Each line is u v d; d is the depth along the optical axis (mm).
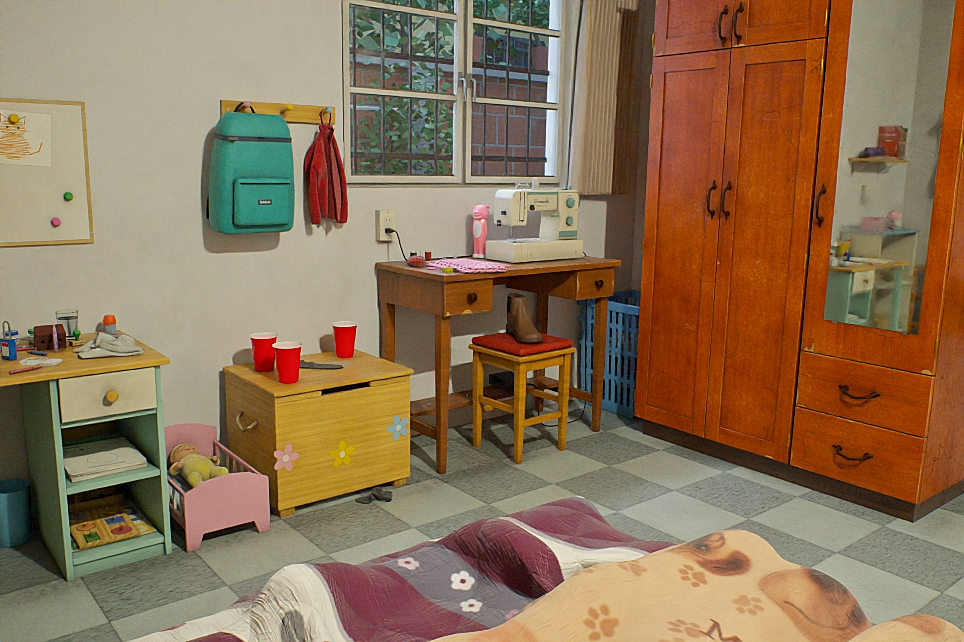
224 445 2877
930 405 2509
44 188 2379
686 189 3130
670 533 2523
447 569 1215
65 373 2059
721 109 2964
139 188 2561
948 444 2650
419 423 3058
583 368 3872
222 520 2393
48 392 2078
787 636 1018
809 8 2671
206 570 2242
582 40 3567
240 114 2562
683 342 3218
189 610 2038
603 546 1340
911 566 2326
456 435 3417
